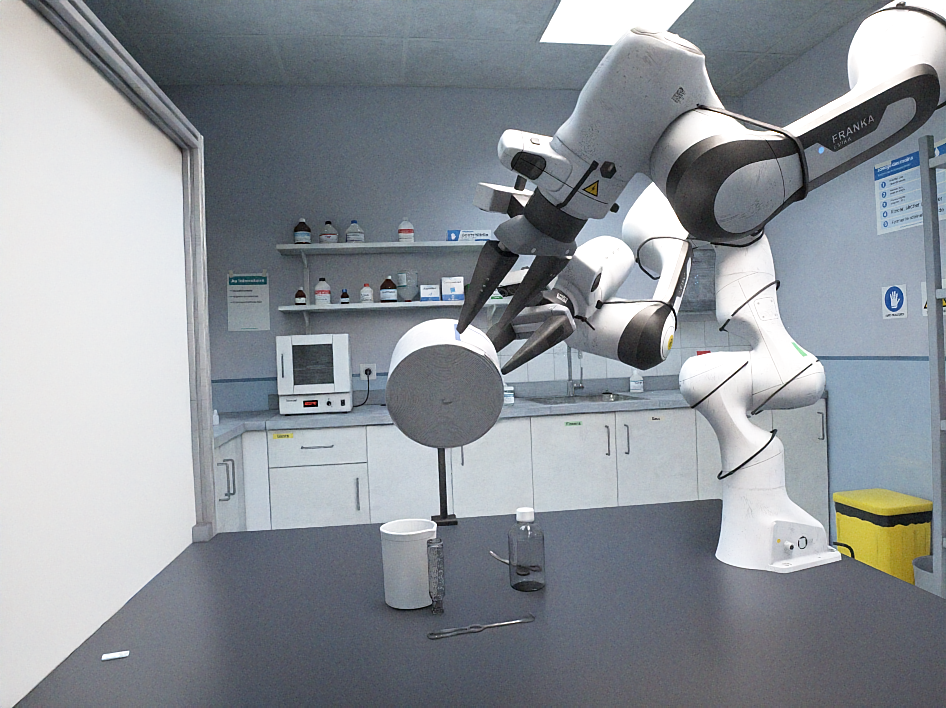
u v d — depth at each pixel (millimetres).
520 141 642
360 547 1407
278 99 3433
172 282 1430
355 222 3348
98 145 1075
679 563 1217
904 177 2671
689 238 1251
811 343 3327
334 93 3477
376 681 818
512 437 2972
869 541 2526
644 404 3047
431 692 786
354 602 1090
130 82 1141
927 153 2060
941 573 2064
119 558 1096
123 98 1183
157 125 1360
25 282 845
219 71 3231
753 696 740
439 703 760
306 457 2834
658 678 795
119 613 1063
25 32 851
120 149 1166
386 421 2867
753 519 1174
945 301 2499
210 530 1505
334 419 2833
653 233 1096
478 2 2697
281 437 2817
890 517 2454
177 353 1446
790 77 3383
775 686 759
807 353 1177
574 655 868
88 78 1041
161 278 1361
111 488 1080
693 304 3659
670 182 600
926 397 2612
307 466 2836
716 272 1271
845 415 3095
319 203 3464
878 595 1009
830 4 2768
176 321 1447
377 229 3510
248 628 993
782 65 3406
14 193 823
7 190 807
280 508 2816
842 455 3124
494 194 689
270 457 2811
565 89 3661
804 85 3276
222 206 3389
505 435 2967
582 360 3671
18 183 833
